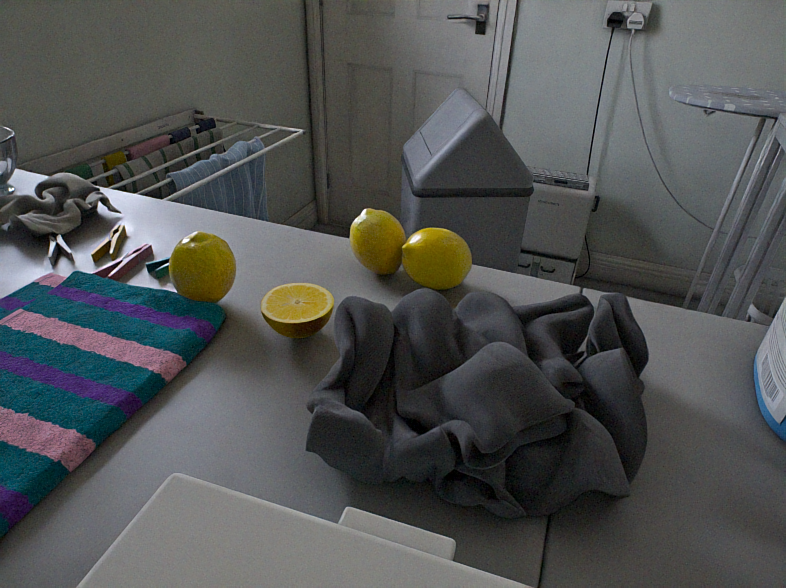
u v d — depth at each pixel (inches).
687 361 18.31
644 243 87.82
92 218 26.35
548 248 82.04
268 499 13.13
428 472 12.69
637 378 15.78
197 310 18.36
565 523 12.85
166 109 64.82
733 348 19.03
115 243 23.35
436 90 87.65
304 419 15.43
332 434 12.17
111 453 14.17
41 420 14.31
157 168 51.56
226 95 74.68
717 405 16.51
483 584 6.68
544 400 12.86
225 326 19.13
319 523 7.32
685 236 84.89
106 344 17.13
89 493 13.11
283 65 86.25
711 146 77.21
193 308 18.40
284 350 18.09
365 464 12.38
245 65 77.16
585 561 12.04
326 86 94.16
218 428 15.03
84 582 6.54
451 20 81.49
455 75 85.40
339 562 6.85
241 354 17.83
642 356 15.60
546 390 13.01
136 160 52.80
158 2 60.18
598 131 81.70
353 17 86.42
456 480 13.49
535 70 80.57
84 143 55.14
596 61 77.04
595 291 22.04
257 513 7.41
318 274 22.46
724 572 11.93
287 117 90.80
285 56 86.22
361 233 21.19
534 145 86.24
